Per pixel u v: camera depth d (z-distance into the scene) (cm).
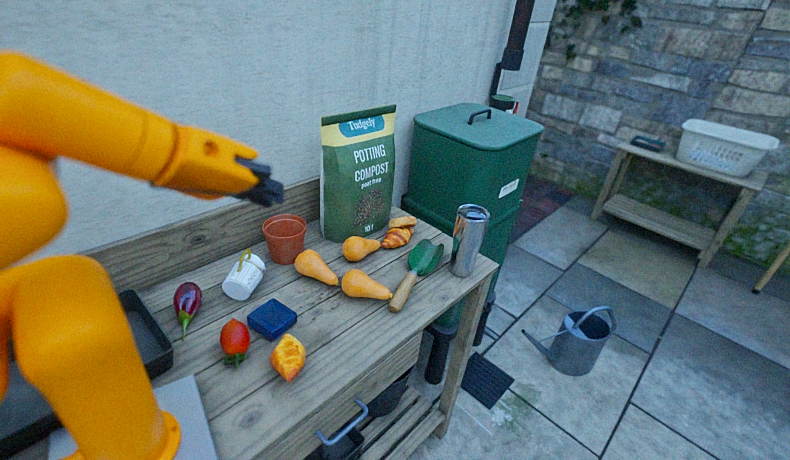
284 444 69.3
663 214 305.2
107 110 36.8
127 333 47.6
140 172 40.9
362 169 104.9
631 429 167.8
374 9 107.7
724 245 295.8
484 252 149.2
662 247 290.9
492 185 127.5
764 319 234.8
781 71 246.8
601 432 165.5
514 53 153.5
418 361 186.9
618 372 192.1
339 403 77.8
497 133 127.9
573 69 325.2
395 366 89.9
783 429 175.9
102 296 47.4
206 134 44.7
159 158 41.0
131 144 38.7
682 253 286.7
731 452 164.5
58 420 63.6
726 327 225.8
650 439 165.0
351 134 101.9
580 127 337.0
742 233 286.1
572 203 336.6
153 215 88.5
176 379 74.0
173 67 78.7
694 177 293.3
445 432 156.9
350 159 102.0
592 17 303.6
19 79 31.8
